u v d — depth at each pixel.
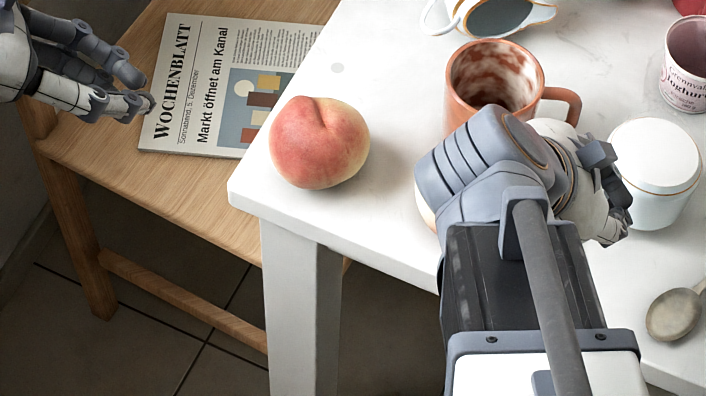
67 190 1.579
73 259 1.726
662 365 1.032
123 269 1.682
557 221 0.688
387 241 1.085
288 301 1.285
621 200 0.987
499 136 0.756
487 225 0.685
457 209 0.721
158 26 1.569
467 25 1.199
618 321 1.052
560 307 0.569
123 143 1.478
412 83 1.172
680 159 1.050
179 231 1.943
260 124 1.489
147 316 1.867
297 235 1.165
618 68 1.189
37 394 1.796
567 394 0.523
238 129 1.484
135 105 0.933
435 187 0.773
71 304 1.873
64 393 1.799
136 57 1.543
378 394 1.814
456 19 1.155
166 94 1.507
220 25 1.563
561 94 1.067
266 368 1.830
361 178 1.117
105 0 1.821
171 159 1.468
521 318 0.620
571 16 1.220
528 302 0.631
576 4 1.228
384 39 1.198
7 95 0.870
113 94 0.924
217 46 1.546
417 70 1.180
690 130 1.155
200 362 1.831
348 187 1.112
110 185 1.454
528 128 0.824
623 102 1.169
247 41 1.551
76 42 0.948
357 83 1.170
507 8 1.210
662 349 1.039
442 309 0.710
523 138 0.770
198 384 1.814
